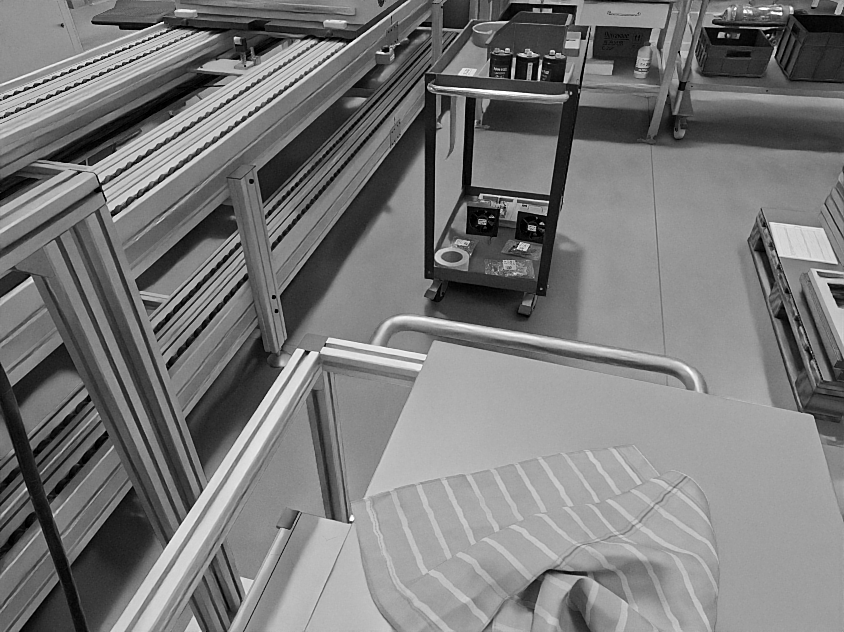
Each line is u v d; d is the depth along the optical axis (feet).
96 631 4.215
